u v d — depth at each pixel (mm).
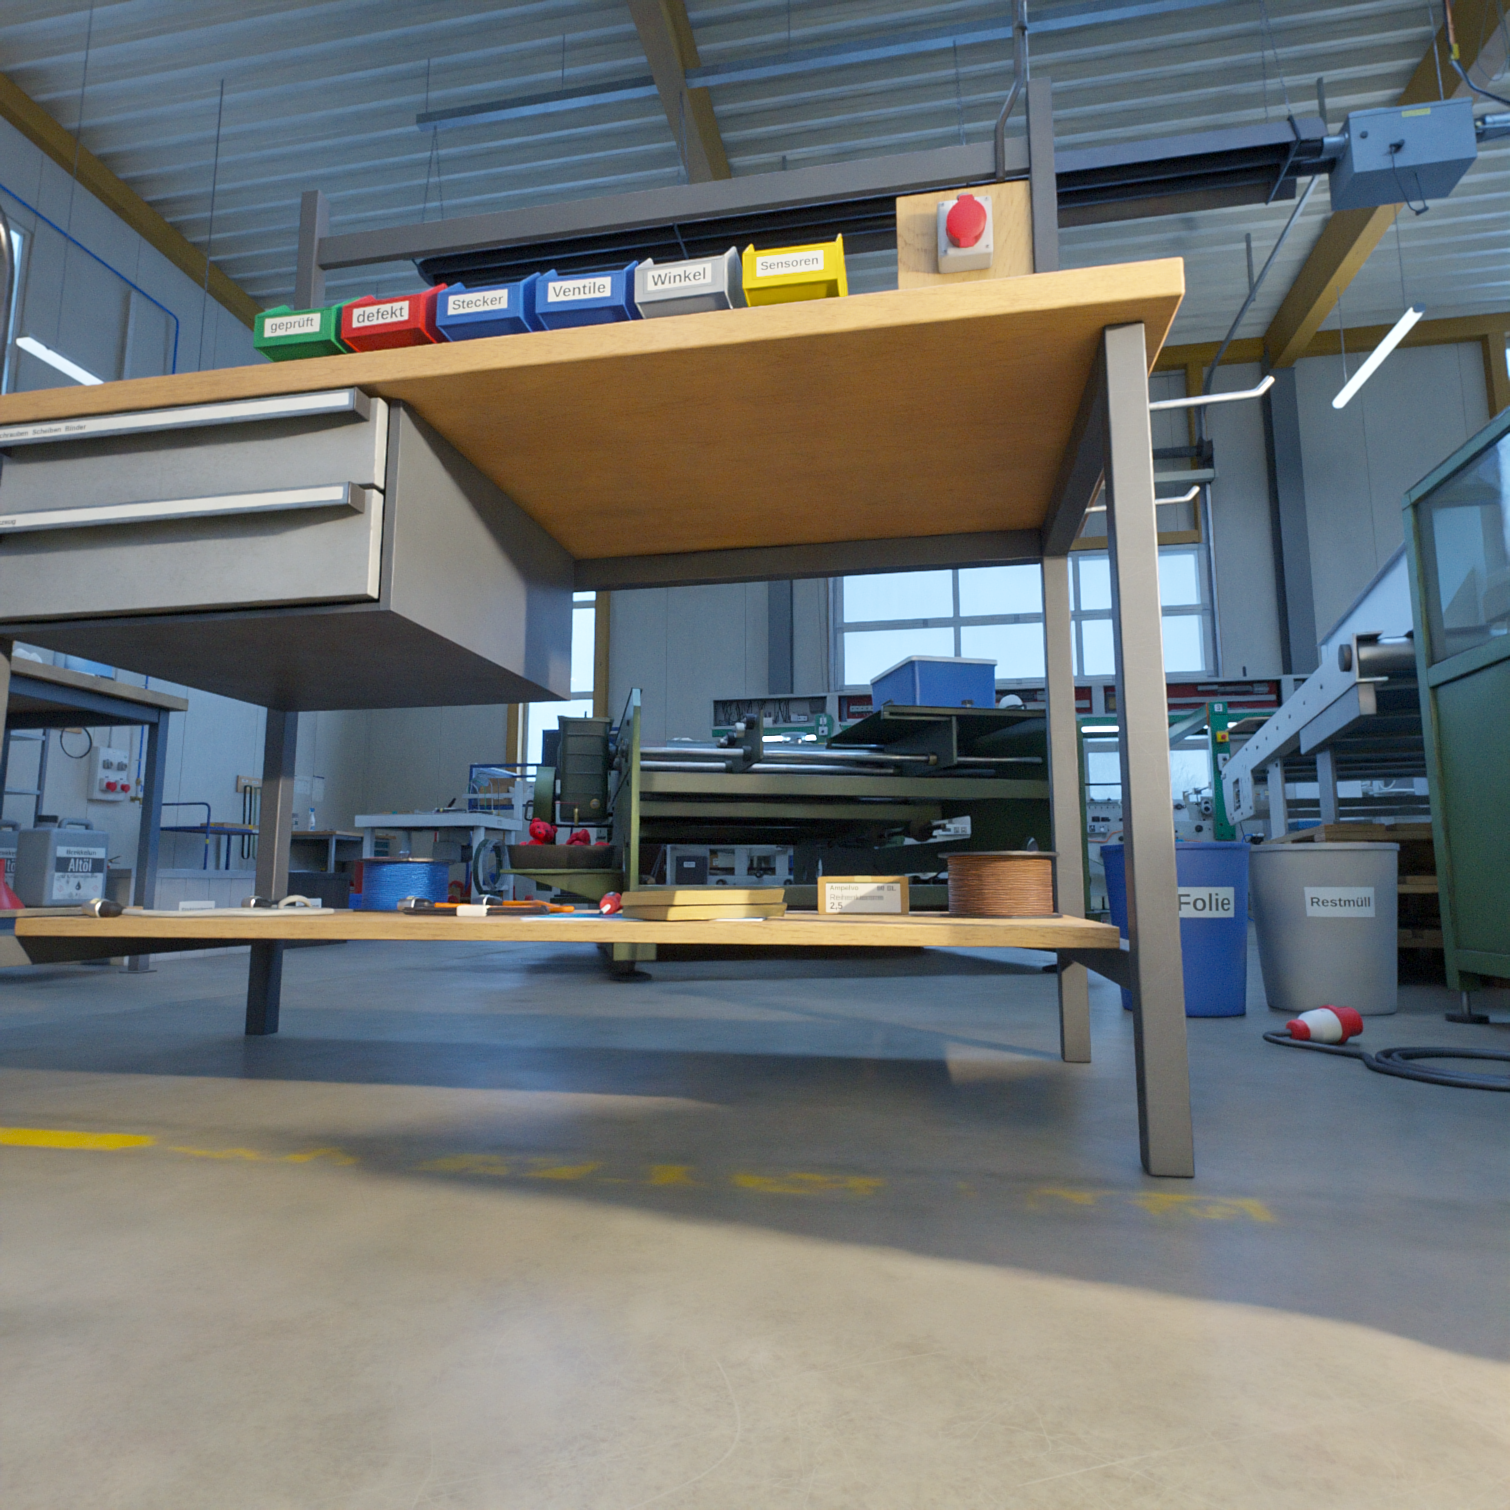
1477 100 7606
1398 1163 904
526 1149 953
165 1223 744
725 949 3906
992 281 963
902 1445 450
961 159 1662
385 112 7870
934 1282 634
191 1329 567
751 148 8155
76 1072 1344
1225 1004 1898
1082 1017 1422
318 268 1898
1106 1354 537
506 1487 418
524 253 6744
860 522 1509
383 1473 428
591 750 3387
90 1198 804
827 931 1027
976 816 3558
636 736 2613
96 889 2820
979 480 1353
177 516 1103
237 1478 425
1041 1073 1336
